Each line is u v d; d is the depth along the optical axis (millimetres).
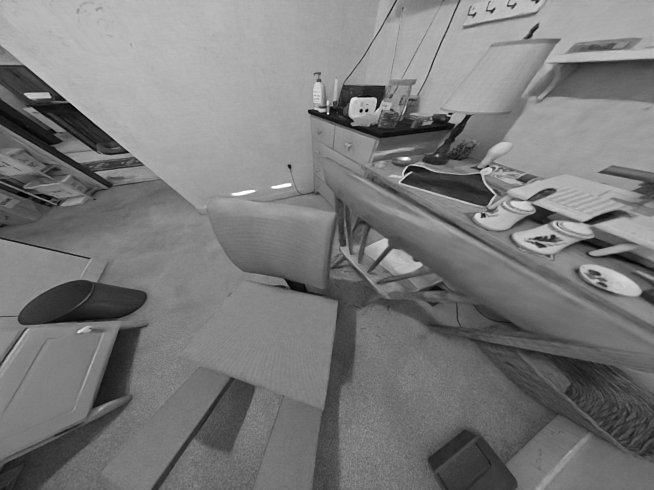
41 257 840
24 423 411
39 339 491
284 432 384
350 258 635
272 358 372
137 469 316
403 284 555
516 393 643
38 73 620
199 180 1211
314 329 418
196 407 409
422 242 187
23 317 627
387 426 585
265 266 354
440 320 836
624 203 331
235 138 1049
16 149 1293
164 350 752
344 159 917
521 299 137
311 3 697
